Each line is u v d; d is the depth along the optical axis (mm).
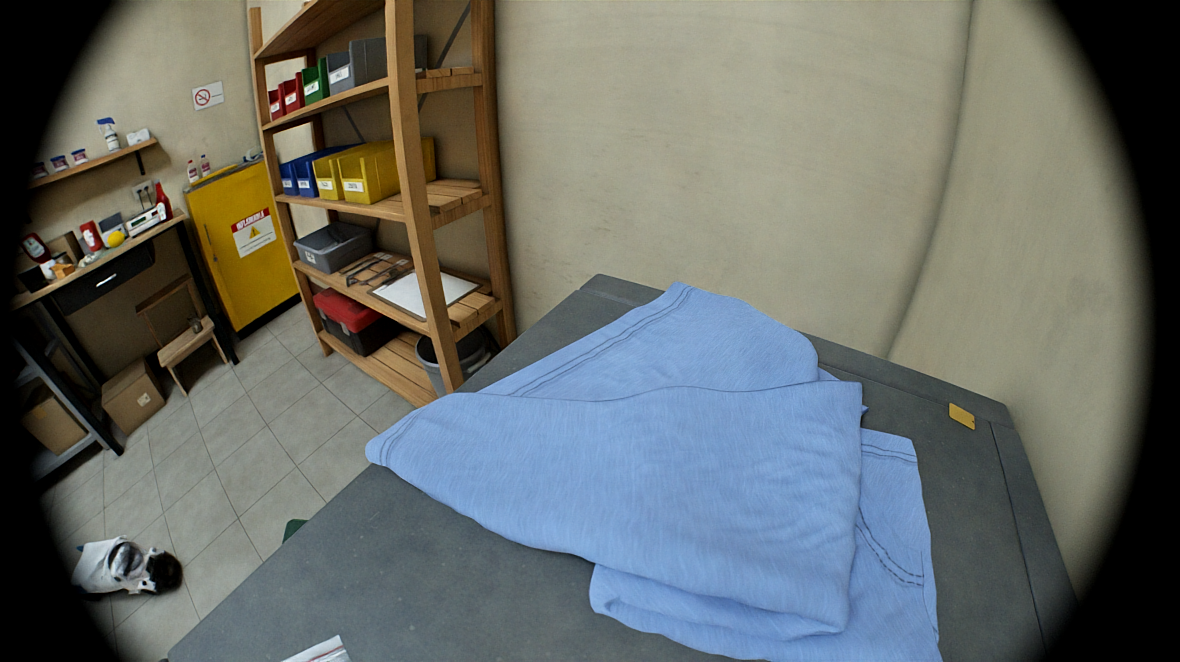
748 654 111
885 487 175
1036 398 171
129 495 778
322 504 1004
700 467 187
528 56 734
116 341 1126
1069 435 124
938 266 458
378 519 174
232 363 1556
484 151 872
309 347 1691
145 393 1113
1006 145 242
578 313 336
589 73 697
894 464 187
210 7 1005
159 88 980
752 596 118
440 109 928
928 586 116
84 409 751
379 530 168
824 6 409
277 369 1540
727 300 314
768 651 109
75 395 716
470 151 952
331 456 1171
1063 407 136
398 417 1352
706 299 330
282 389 1430
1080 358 128
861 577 132
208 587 638
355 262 1303
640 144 731
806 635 112
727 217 717
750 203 678
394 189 911
